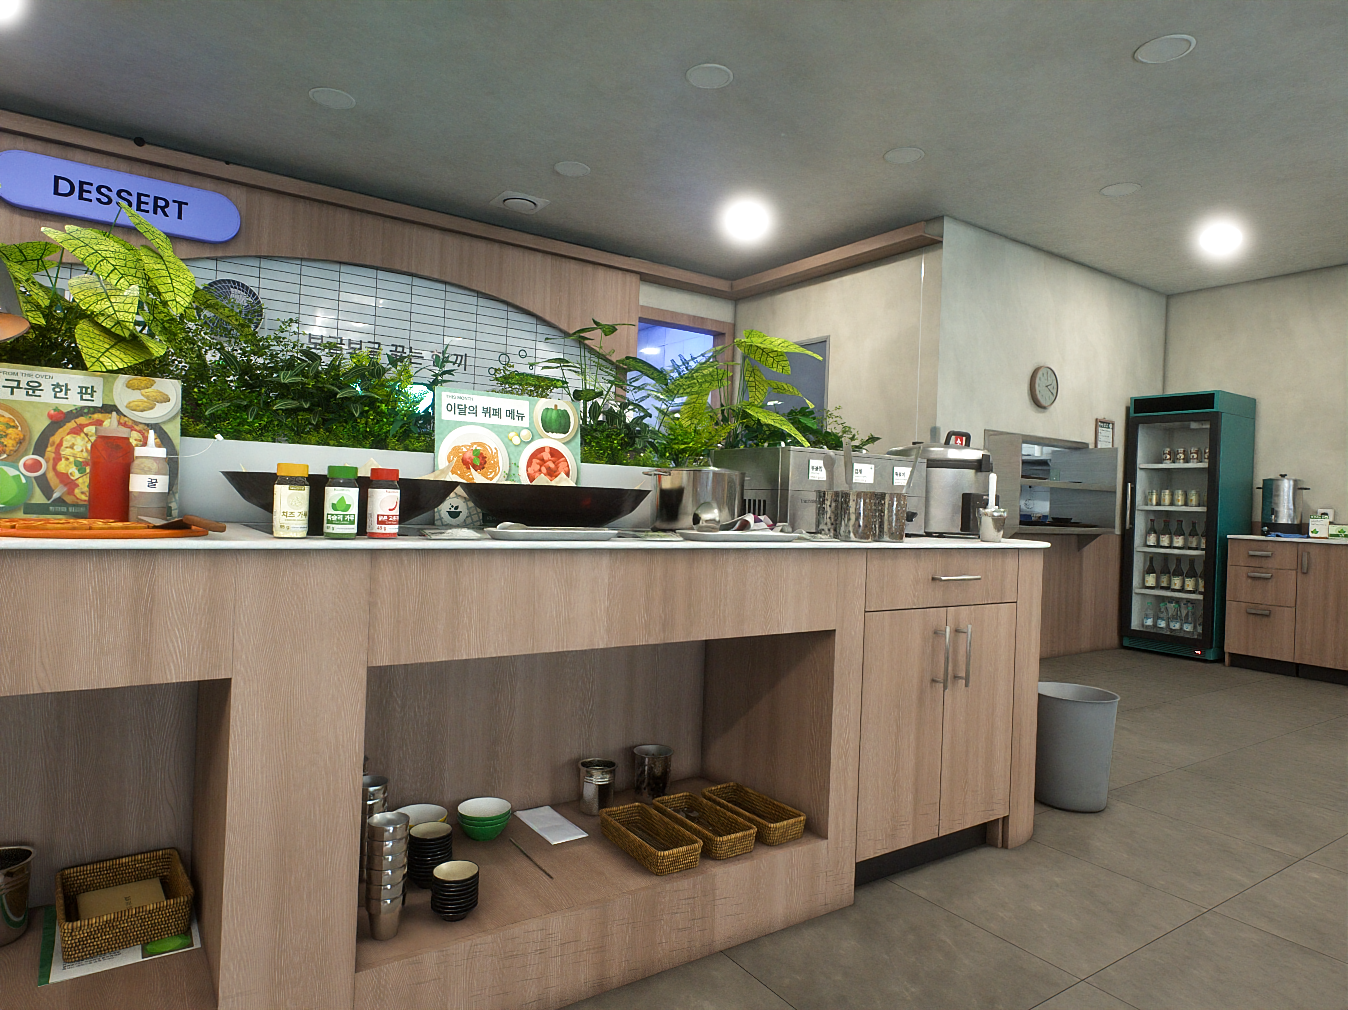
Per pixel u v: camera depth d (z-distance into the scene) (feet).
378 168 15.003
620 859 6.005
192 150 14.521
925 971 5.751
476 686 6.616
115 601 3.823
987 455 8.717
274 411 6.322
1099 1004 5.443
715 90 11.692
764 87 11.556
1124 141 12.793
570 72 11.351
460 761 6.553
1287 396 19.183
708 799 6.924
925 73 11.025
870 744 6.768
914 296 16.804
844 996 5.420
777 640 7.071
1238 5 9.330
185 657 3.987
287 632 4.243
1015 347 17.705
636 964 5.504
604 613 5.310
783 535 6.205
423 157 14.431
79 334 5.091
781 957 5.857
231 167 14.402
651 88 11.705
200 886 4.964
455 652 4.752
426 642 4.655
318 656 4.330
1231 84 11.015
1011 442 16.761
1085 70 10.803
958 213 16.141
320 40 10.788
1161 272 19.489
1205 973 5.867
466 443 7.032
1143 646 19.809
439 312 17.205
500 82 11.701
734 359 21.614
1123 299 20.218
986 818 7.692
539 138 13.482
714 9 9.776
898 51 10.521
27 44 11.181
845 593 6.567
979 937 6.240
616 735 7.372
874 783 6.805
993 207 15.755
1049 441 18.477
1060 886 7.152
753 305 21.043
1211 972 5.883
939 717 7.270
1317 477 18.656
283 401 6.084
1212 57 10.392
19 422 5.175
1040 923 6.490
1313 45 10.053
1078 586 19.314
